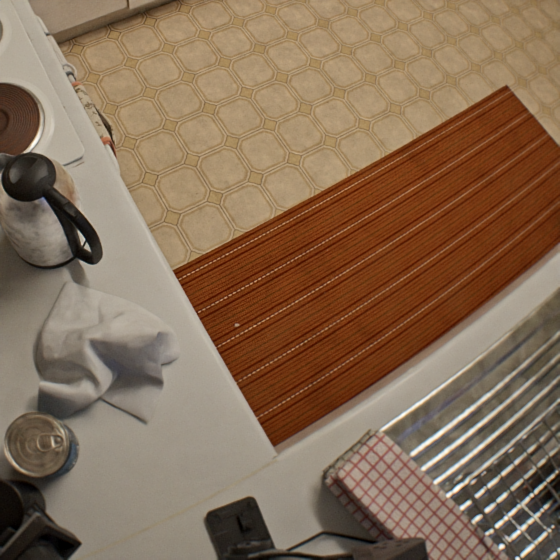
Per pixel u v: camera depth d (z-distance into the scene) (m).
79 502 0.752
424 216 2.007
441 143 2.173
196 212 2.008
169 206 2.018
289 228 1.978
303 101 2.266
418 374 0.858
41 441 0.703
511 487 0.753
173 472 0.781
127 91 2.272
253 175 2.089
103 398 0.835
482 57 2.425
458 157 2.141
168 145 2.147
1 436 0.799
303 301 1.842
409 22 2.516
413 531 0.671
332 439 0.807
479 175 2.100
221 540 0.718
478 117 2.244
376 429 0.813
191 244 1.946
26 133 1.056
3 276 0.935
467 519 0.677
